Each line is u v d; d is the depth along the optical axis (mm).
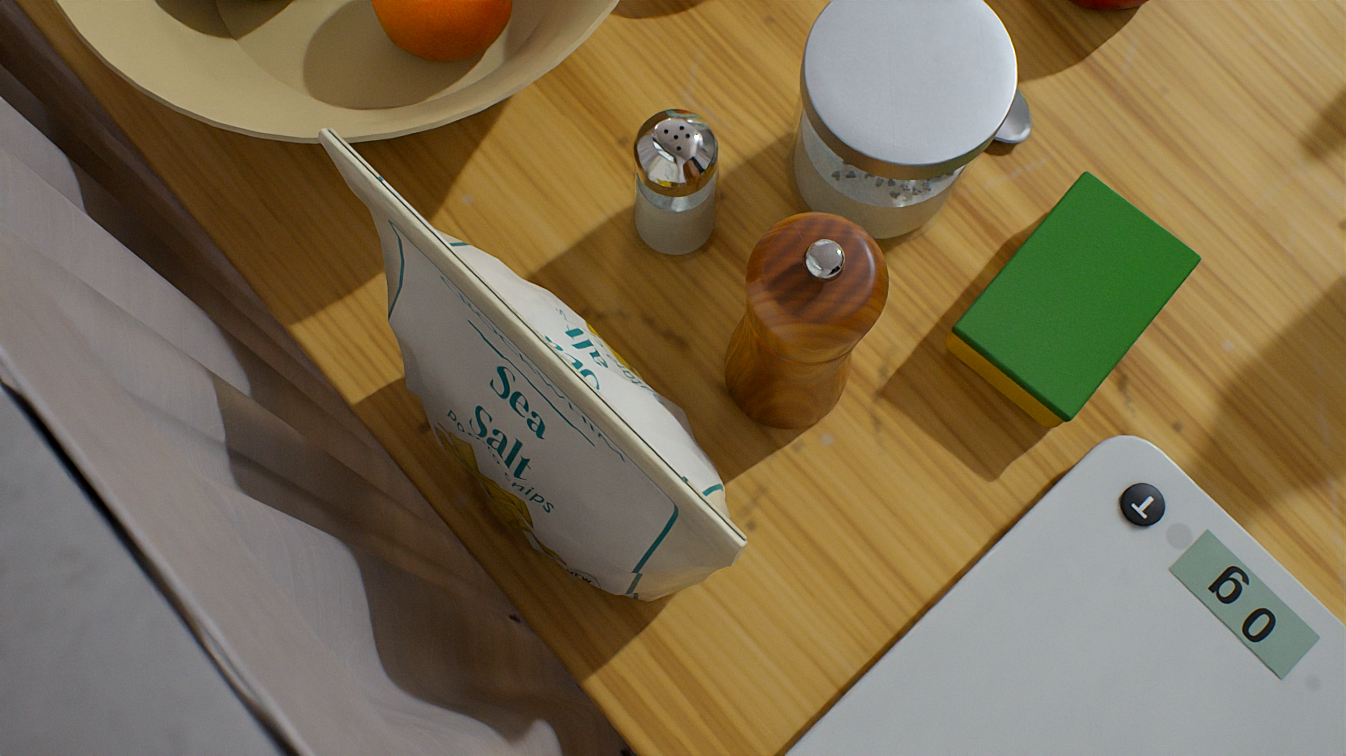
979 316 523
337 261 561
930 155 469
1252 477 537
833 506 534
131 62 501
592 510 408
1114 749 492
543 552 488
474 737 340
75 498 182
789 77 583
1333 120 578
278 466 458
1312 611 505
